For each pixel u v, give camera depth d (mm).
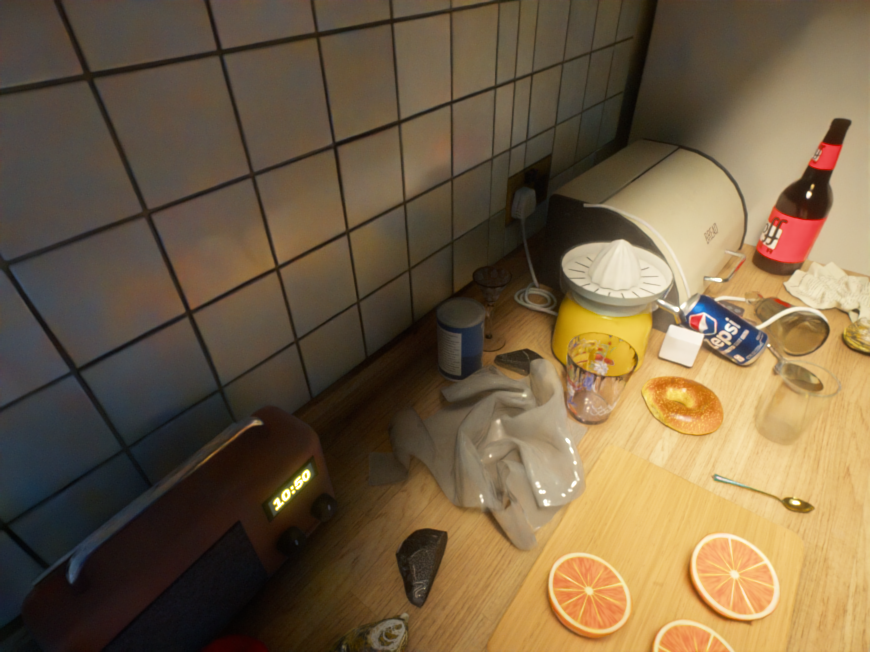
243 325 520
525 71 746
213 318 488
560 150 936
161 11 357
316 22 455
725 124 994
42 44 314
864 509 571
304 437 489
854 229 945
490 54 666
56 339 388
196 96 398
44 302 370
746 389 725
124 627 370
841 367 755
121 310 416
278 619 499
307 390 637
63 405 409
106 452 455
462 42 614
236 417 562
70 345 395
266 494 457
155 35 360
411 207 659
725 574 465
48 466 419
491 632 483
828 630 475
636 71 1098
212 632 456
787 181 975
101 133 357
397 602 508
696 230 856
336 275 599
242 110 431
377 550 552
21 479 406
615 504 563
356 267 621
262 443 480
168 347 463
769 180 994
